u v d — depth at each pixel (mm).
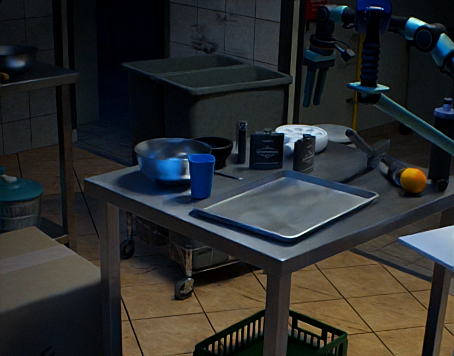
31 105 5299
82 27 5718
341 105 5639
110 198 2217
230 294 3706
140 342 3301
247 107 3451
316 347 2881
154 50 8470
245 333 3406
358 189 2242
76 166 5145
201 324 3455
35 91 5286
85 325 2578
